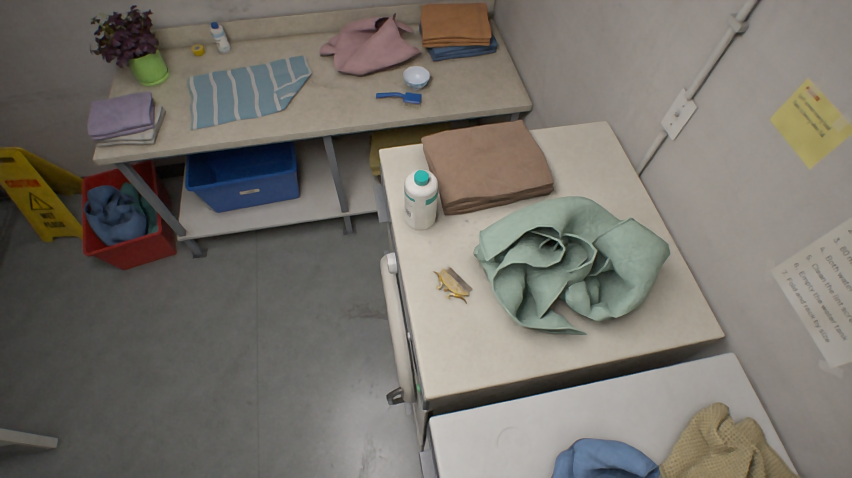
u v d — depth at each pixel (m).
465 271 1.013
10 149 2.103
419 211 0.994
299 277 2.465
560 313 0.968
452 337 0.932
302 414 2.098
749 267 0.935
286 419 2.084
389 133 2.460
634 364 1.019
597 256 0.968
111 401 2.095
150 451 1.991
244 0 1.962
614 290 0.966
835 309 0.760
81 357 2.196
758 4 0.812
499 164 1.097
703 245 1.061
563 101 1.661
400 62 1.980
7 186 2.233
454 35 1.979
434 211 1.026
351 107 1.893
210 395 2.127
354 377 2.195
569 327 0.891
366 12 2.111
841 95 0.695
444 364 0.903
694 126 1.028
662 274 1.025
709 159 0.999
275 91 1.916
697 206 1.061
